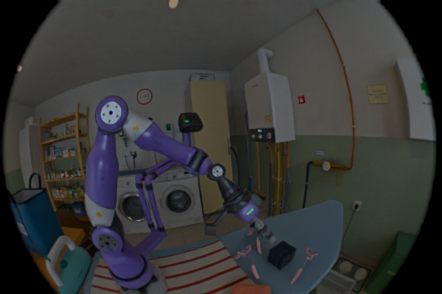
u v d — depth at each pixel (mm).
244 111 2279
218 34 1290
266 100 1293
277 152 1691
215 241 435
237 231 484
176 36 1218
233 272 284
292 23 949
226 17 979
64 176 1208
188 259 343
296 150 1396
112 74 1623
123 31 825
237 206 271
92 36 632
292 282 199
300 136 1321
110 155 184
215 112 1888
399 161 328
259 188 2050
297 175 1406
